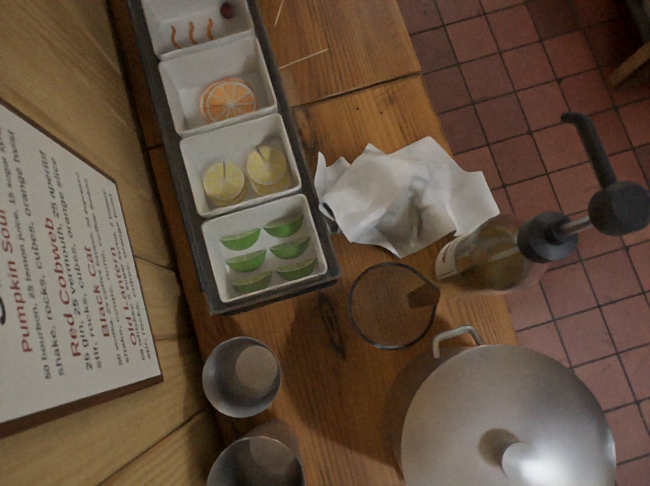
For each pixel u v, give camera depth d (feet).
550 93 5.461
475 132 5.392
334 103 2.312
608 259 5.157
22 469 0.837
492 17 5.615
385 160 2.036
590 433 1.450
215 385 1.808
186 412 1.790
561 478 1.424
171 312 1.979
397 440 1.564
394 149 2.274
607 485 1.442
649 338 5.023
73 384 1.023
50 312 1.016
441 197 2.195
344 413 2.085
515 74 5.500
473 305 2.156
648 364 4.981
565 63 5.518
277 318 2.151
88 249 1.293
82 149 1.575
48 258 1.073
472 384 1.473
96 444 1.100
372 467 2.049
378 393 2.097
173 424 1.620
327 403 2.092
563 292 5.103
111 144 1.846
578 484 1.425
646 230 5.205
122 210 1.658
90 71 1.857
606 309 5.072
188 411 1.816
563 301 5.088
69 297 1.115
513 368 1.482
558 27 5.590
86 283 1.222
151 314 1.731
